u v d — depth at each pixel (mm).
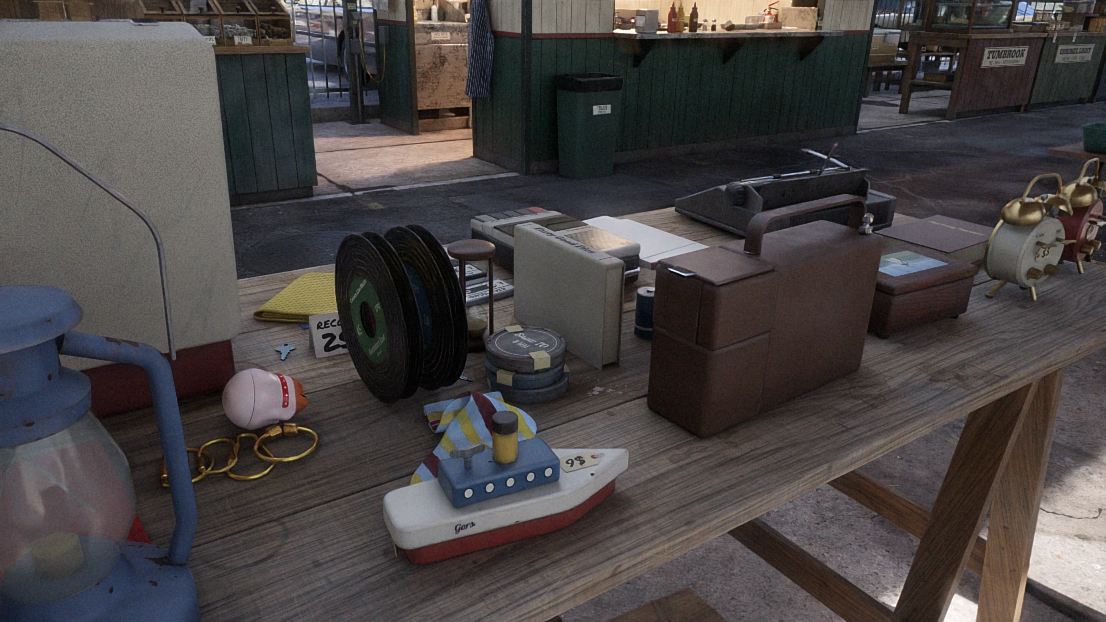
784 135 6652
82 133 583
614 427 771
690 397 748
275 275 1155
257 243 3756
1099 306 1111
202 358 788
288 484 671
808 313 790
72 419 418
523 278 985
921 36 8209
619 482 685
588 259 864
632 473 698
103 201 615
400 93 6714
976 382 880
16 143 563
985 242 1293
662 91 5738
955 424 2295
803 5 6616
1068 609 1612
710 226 1453
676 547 622
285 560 582
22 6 5147
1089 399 2460
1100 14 9598
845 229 855
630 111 5630
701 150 6152
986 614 1441
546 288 946
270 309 990
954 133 7374
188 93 611
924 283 975
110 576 462
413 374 754
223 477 679
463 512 576
